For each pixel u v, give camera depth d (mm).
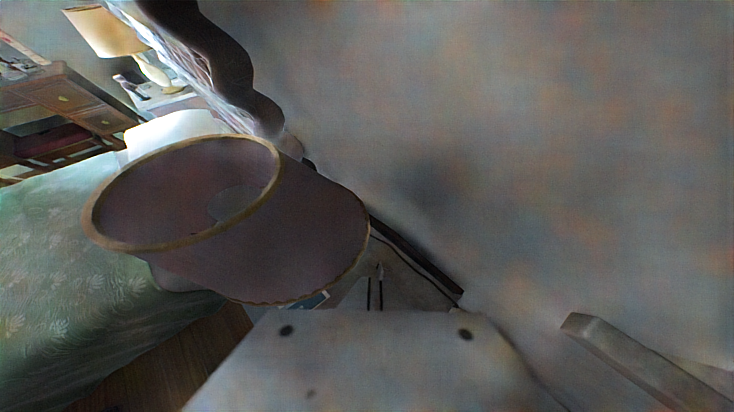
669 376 144
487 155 127
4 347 459
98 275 554
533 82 83
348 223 214
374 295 145
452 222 232
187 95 1021
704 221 78
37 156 1223
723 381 141
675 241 90
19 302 519
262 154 204
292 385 66
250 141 169
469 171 149
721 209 72
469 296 445
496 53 85
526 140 103
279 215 132
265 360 75
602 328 163
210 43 196
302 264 170
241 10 210
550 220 130
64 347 470
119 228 134
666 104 63
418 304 377
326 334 88
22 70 1134
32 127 1411
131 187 151
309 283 196
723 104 57
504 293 283
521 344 436
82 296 520
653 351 154
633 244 104
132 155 741
